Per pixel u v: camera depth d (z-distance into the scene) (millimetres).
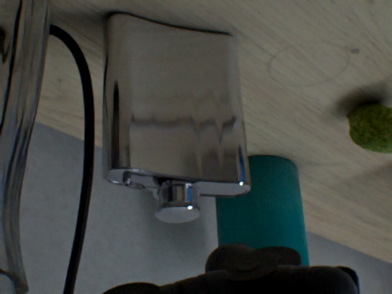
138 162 411
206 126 442
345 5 457
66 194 607
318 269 233
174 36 465
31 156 593
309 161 662
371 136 546
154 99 436
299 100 563
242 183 430
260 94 553
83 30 473
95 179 638
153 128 427
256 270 240
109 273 611
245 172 435
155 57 451
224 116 448
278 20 470
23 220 564
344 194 735
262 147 633
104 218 629
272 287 234
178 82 450
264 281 236
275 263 243
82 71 448
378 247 893
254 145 629
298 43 494
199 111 445
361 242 873
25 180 579
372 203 760
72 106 559
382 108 551
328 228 823
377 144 546
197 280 239
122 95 427
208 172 428
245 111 575
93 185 634
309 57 509
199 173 425
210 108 448
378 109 551
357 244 879
